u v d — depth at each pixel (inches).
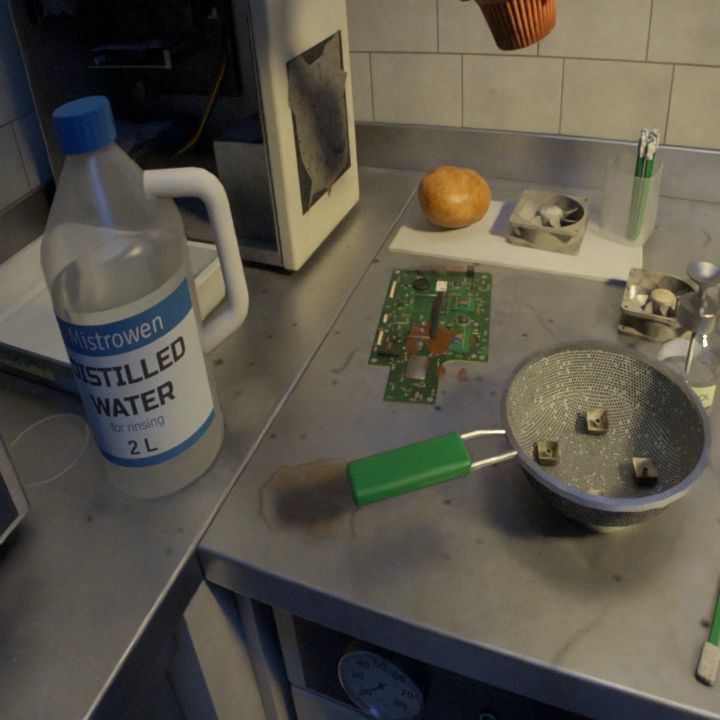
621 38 31.57
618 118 33.42
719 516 18.24
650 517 16.81
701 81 30.92
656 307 25.04
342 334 27.08
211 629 20.91
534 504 19.39
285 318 28.41
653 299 25.14
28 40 32.61
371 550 18.74
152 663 17.93
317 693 24.05
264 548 19.14
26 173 36.42
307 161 29.60
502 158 36.84
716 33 29.67
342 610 17.79
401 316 27.59
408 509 19.76
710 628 15.70
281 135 27.52
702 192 33.10
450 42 35.20
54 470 22.45
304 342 26.91
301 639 22.51
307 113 28.91
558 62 33.38
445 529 19.05
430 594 17.44
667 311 24.92
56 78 34.67
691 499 18.83
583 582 17.18
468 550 18.40
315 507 20.14
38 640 17.29
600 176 35.00
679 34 30.38
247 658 23.63
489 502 19.64
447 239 32.09
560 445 20.35
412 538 18.92
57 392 25.94
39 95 33.81
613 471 19.33
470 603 17.10
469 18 34.19
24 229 36.54
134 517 20.49
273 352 26.59
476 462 17.24
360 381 24.64
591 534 18.33
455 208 30.99
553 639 16.05
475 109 36.39
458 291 28.65
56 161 35.57
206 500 20.79
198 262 30.13
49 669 16.60
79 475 22.16
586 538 18.25
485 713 19.99
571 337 25.44
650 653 15.43
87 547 19.69
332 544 19.03
